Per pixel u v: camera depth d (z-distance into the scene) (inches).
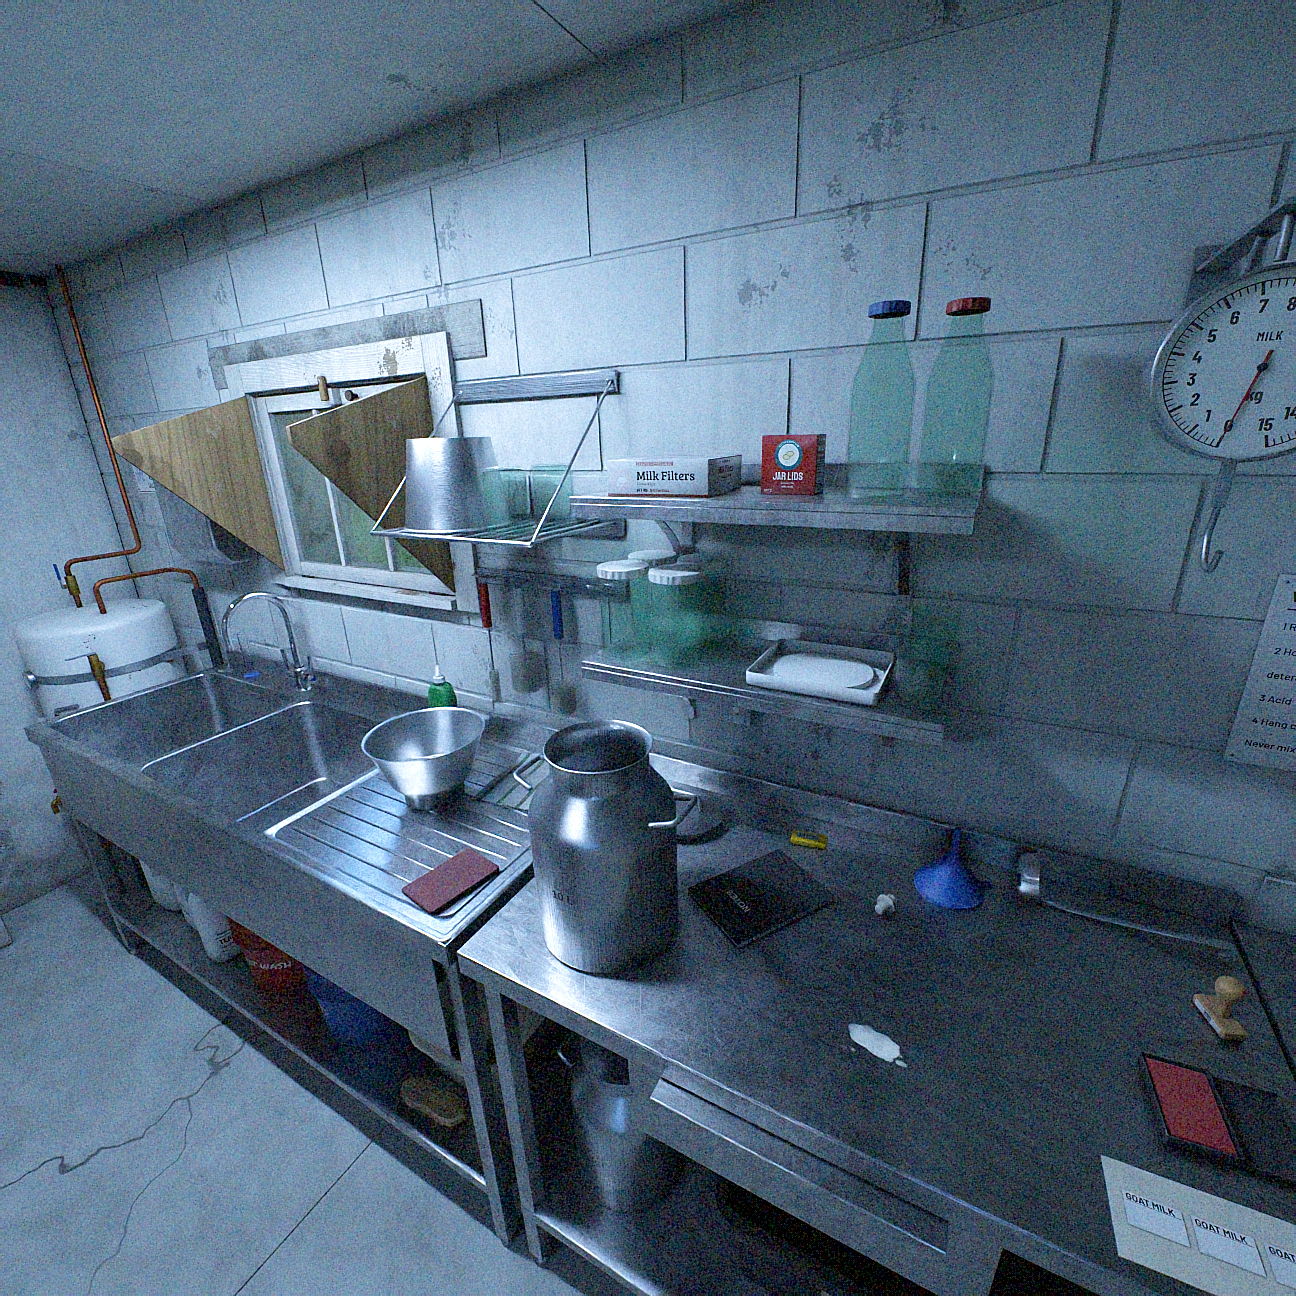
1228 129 28.33
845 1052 31.23
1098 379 33.61
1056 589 37.65
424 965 41.25
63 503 90.59
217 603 88.42
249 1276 49.85
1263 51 27.03
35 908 91.66
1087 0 29.23
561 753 37.89
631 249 44.03
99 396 87.18
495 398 53.03
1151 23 28.45
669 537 46.28
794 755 50.13
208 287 67.94
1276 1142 26.21
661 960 37.17
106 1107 63.25
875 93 34.41
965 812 44.73
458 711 58.25
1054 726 40.09
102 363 84.06
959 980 35.09
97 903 92.53
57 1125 61.50
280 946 52.94
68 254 75.80
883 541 41.75
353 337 59.34
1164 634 35.68
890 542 41.55
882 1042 31.65
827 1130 27.71
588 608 55.77
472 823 51.49
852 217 36.84
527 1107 44.52
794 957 37.07
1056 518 36.53
